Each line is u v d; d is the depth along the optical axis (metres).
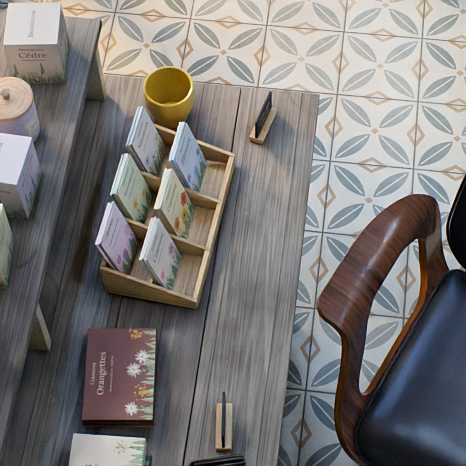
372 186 3.010
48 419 1.901
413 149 3.060
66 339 1.968
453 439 2.064
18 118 1.852
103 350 1.919
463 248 2.185
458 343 2.149
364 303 2.039
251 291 2.000
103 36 3.273
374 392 2.122
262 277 2.012
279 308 1.983
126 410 1.868
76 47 2.021
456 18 3.262
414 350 2.150
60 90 1.979
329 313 2.007
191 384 1.922
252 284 2.006
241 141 2.147
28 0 3.344
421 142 3.070
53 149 1.922
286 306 1.984
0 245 1.753
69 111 1.957
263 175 2.110
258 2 3.312
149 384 1.888
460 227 2.154
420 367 2.130
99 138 2.160
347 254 2.051
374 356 2.785
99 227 2.070
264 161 2.125
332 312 2.009
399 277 2.883
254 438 1.874
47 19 1.926
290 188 2.095
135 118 2.010
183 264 2.022
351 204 2.987
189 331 1.968
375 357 2.784
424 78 3.168
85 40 2.028
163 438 1.879
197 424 1.889
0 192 1.802
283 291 1.998
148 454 1.832
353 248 2.058
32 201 1.868
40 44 1.903
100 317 1.986
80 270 2.030
